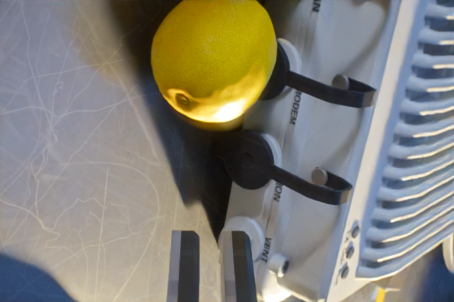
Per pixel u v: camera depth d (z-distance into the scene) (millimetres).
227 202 463
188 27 321
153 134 382
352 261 436
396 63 383
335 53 384
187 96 326
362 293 724
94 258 380
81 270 376
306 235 419
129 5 335
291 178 387
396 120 414
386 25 364
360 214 419
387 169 425
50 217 344
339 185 395
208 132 420
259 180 403
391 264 465
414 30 385
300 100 391
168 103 382
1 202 317
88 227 368
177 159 406
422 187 448
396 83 392
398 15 364
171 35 324
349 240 420
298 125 397
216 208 456
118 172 371
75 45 318
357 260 442
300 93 390
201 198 438
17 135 311
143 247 410
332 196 377
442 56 409
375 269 455
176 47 320
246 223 429
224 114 335
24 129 313
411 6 372
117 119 356
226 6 326
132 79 354
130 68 350
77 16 313
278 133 405
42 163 328
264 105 407
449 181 504
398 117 414
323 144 400
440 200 506
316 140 402
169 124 389
